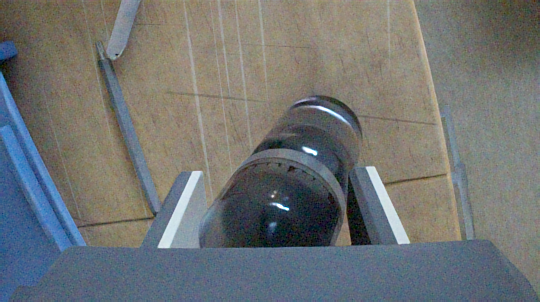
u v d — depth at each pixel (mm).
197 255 85
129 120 266
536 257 1121
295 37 214
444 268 77
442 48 991
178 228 116
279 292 75
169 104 255
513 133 1012
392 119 215
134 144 270
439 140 212
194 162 266
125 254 86
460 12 943
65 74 272
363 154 228
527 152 1018
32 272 305
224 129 250
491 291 70
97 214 317
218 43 229
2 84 236
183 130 259
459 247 82
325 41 210
